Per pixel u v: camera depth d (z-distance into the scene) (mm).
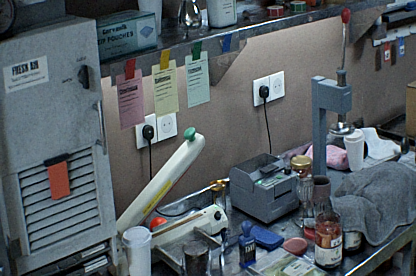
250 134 2311
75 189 1439
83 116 1411
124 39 1646
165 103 1733
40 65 1319
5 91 1274
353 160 2279
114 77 1613
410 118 2658
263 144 2364
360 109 2735
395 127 2796
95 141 1443
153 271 1792
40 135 1347
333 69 2563
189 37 1808
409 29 2894
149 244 1677
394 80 2885
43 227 1490
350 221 1720
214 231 1956
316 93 2156
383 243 1793
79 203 1443
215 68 2108
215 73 2114
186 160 1852
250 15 2080
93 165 1456
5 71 1266
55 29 1329
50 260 1413
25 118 1316
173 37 1833
